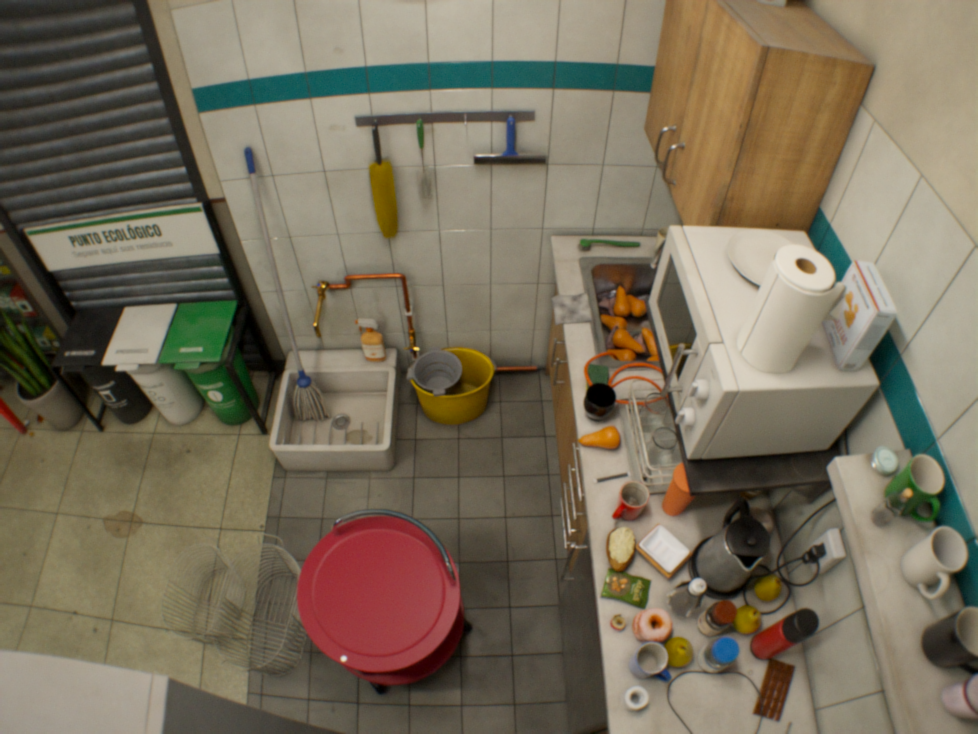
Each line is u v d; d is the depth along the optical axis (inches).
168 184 80.32
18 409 110.10
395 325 107.16
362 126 75.16
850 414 44.40
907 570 32.63
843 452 49.26
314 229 88.76
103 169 76.06
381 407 111.66
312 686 81.19
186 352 91.97
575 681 71.02
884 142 40.22
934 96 33.60
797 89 42.05
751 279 46.59
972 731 26.82
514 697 81.46
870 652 41.62
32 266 88.56
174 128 71.87
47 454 103.54
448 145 78.38
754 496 62.39
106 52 61.90
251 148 76.22
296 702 79.38
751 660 52.95
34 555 89.75
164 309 97.97
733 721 49.15
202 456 105.45
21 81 62.47
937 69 32.87
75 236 83.64
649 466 61.36
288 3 60.17
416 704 80.39
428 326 107.72
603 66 69.37
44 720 18.20
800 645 53.48
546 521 99.42
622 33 65.62
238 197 82.70
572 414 84.29
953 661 27.78
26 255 86.33
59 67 61.93
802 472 48.37
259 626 86.58
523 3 62.51
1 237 82.37
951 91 31.93
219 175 79.19
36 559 89.31
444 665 84.35
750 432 45.59
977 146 30.39
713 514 63.25
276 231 88.52
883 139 40.29
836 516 49.85
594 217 89.19
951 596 31.90
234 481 102.57
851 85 41.21
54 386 98.08
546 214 88.55
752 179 49.62
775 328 38.46
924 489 35.40
